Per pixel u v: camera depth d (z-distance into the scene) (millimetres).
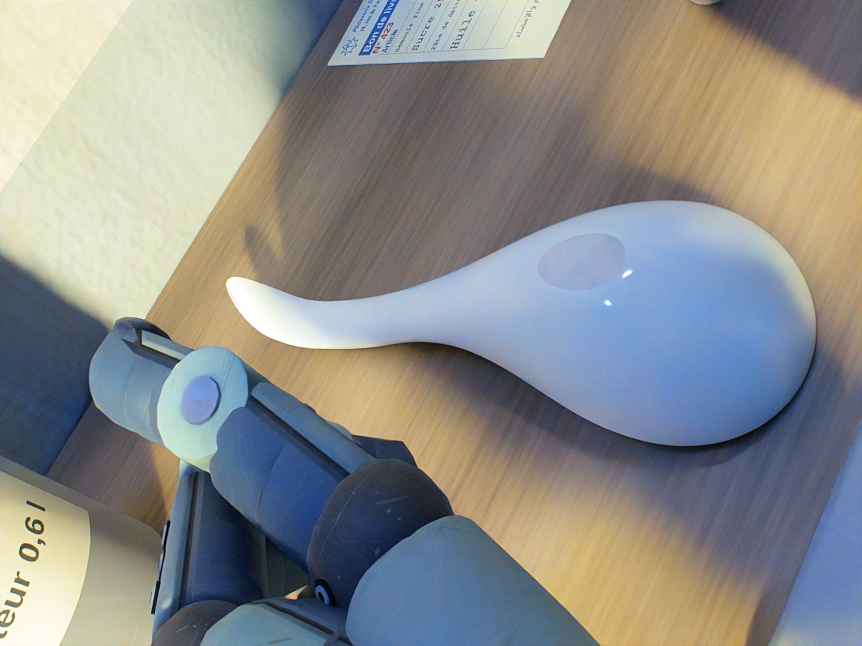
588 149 277
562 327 204
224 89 408
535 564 215
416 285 269
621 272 197
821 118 229
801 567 175
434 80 352
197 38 391
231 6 400
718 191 238
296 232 358
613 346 196
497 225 285
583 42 306
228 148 418
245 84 416
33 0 335
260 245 370
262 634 77
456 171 313
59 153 357
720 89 256
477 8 358
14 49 334
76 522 263
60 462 382
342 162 363
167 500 320
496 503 231
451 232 298
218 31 398
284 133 407
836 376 193
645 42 286
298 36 432
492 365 256
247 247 376
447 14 370
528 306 213
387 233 320
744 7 266
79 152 364
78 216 371
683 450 206
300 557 88
